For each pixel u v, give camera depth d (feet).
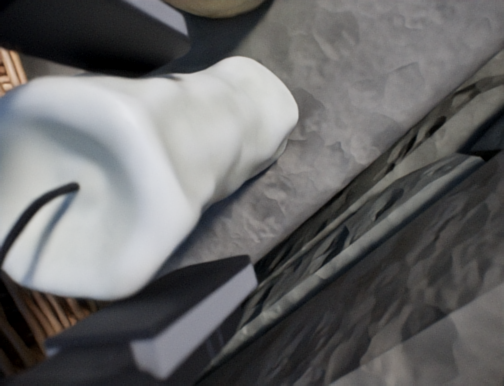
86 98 0.175
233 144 0.295
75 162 0.215
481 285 0.264
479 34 0.427
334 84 0.489
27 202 0.221
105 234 0.215
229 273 0.213
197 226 0.620
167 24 0.225
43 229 0.221
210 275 0.216
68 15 0.180
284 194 0.560
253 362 0.514
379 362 0.294
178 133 0.217
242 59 0.466
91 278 0.208
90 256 0.213
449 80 0.454
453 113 0.633
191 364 0.178
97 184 0.216
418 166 0.646
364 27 0.457
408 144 0.702
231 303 0.205
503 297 0.246
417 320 0.292
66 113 0.180
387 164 0.717
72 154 0.214
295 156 0.536
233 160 0.302
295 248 0.803
